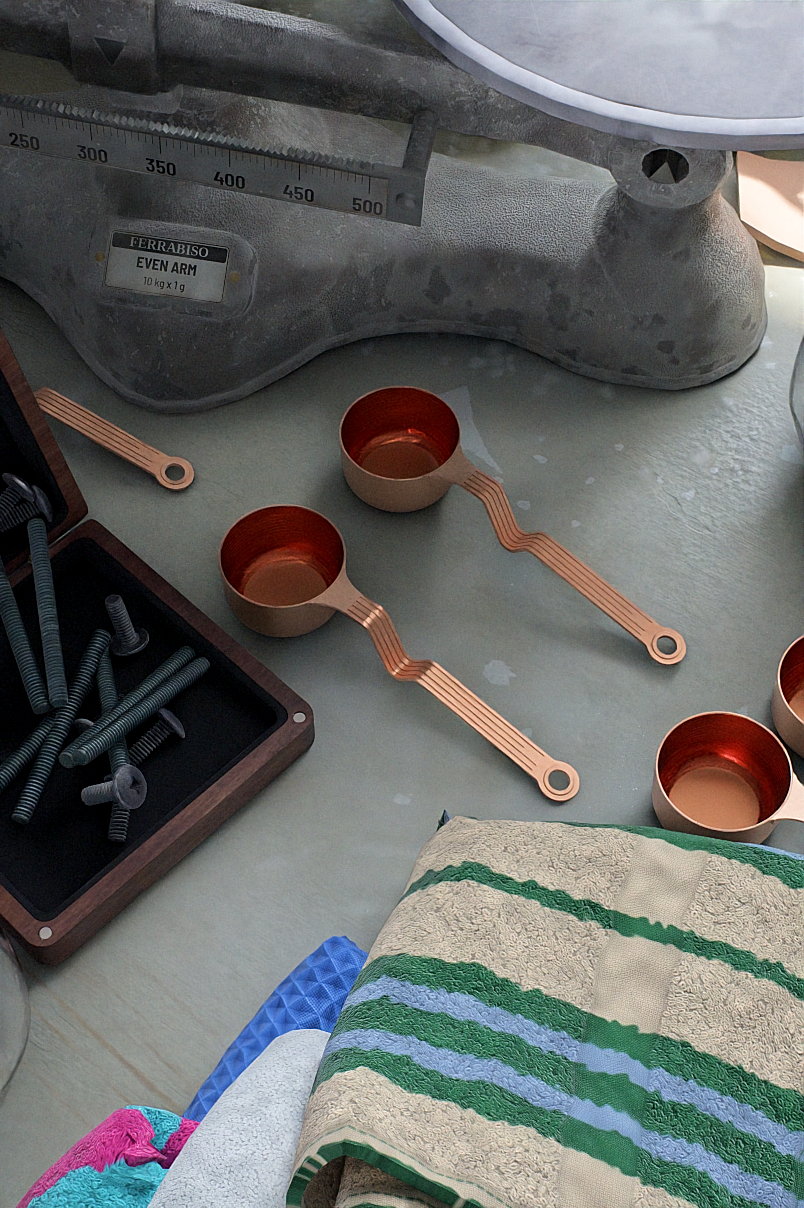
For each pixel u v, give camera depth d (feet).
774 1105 1.797
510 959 1.827
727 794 2.111
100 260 2.329
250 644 2.220
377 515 2.324
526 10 1.870
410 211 1.964
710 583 2.270
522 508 2.330
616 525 2.317
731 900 1.911
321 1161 1.603
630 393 2.432
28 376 2.444
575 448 2.382
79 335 2.440
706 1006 1.837
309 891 2.047
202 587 2.264
